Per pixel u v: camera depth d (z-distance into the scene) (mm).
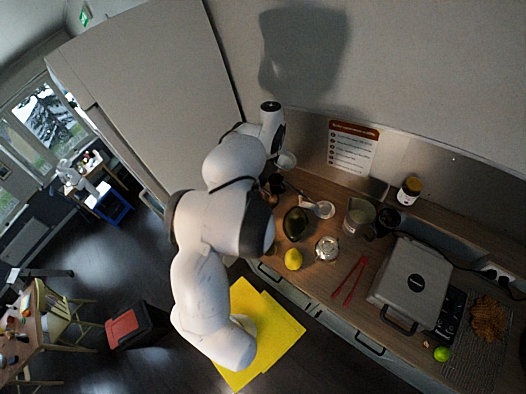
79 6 1348
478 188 360
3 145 2299
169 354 1386
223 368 594
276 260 799
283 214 929
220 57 796
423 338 385
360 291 585
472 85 253
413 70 359
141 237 2399
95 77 520
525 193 224
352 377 857
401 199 582
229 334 381
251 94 929
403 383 681
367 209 674
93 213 2899
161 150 800
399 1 271
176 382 1211
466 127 320
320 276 685
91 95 537
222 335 381
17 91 2029
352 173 798
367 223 603
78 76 486
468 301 361
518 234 271
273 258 810
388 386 716
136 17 511
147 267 2069
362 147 668
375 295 478
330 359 993
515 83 160
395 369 635
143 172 784
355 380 836
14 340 1116
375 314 513
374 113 543
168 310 1664
